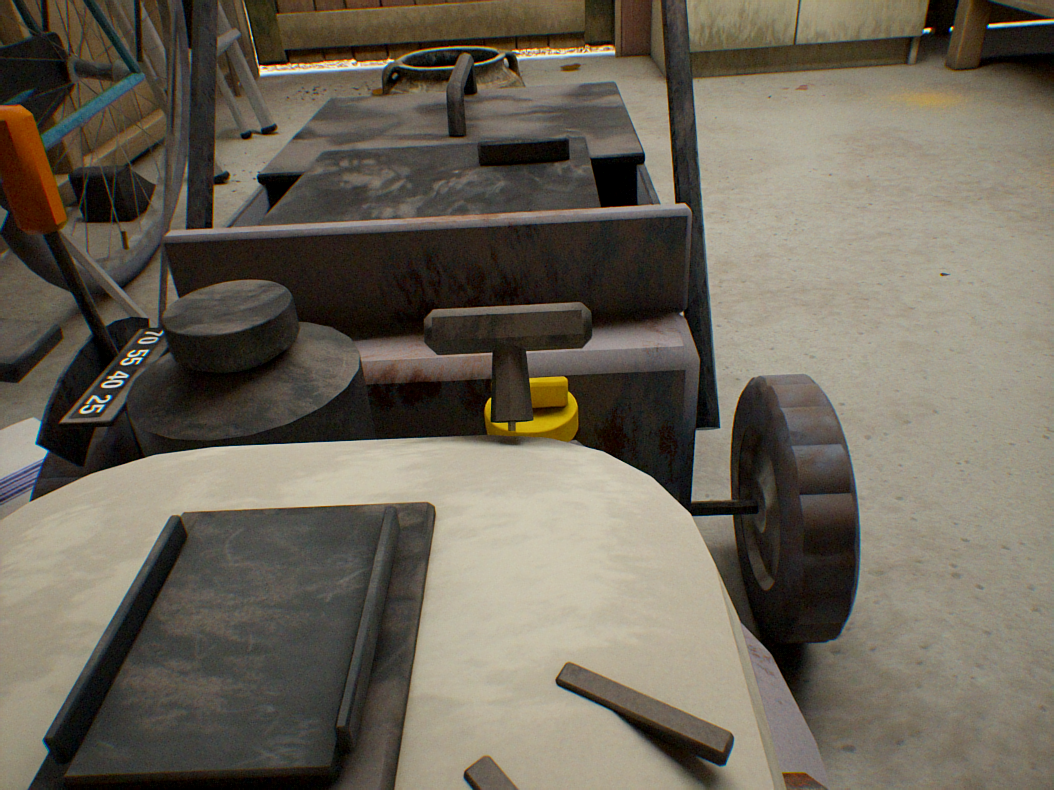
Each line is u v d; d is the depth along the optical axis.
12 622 0.255
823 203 1.493
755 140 1.846
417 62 1.633
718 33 2.303
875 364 1.020
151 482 0.314
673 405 0.574
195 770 0.195
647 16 2.662
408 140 0.830
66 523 0.294
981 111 1.923
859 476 0.840
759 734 0.223
